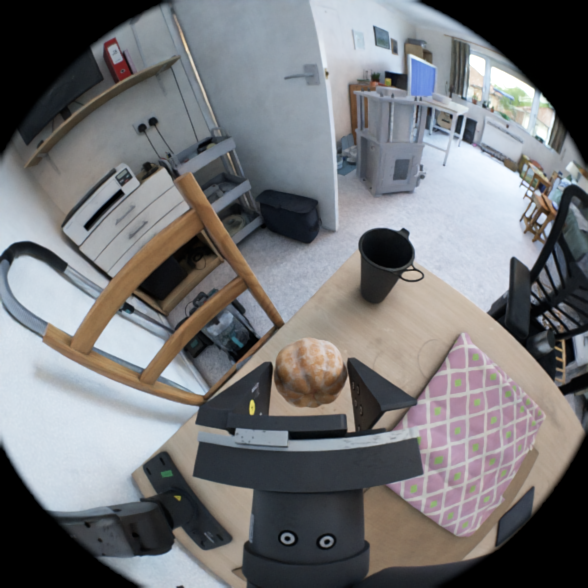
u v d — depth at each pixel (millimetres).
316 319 311
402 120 940
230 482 60
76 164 526
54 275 385
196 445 243
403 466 57
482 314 255
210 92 776
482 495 108
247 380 131
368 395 101
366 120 1646
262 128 921
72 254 571
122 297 280
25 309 183
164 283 1216
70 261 531
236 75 628
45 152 293
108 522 55
